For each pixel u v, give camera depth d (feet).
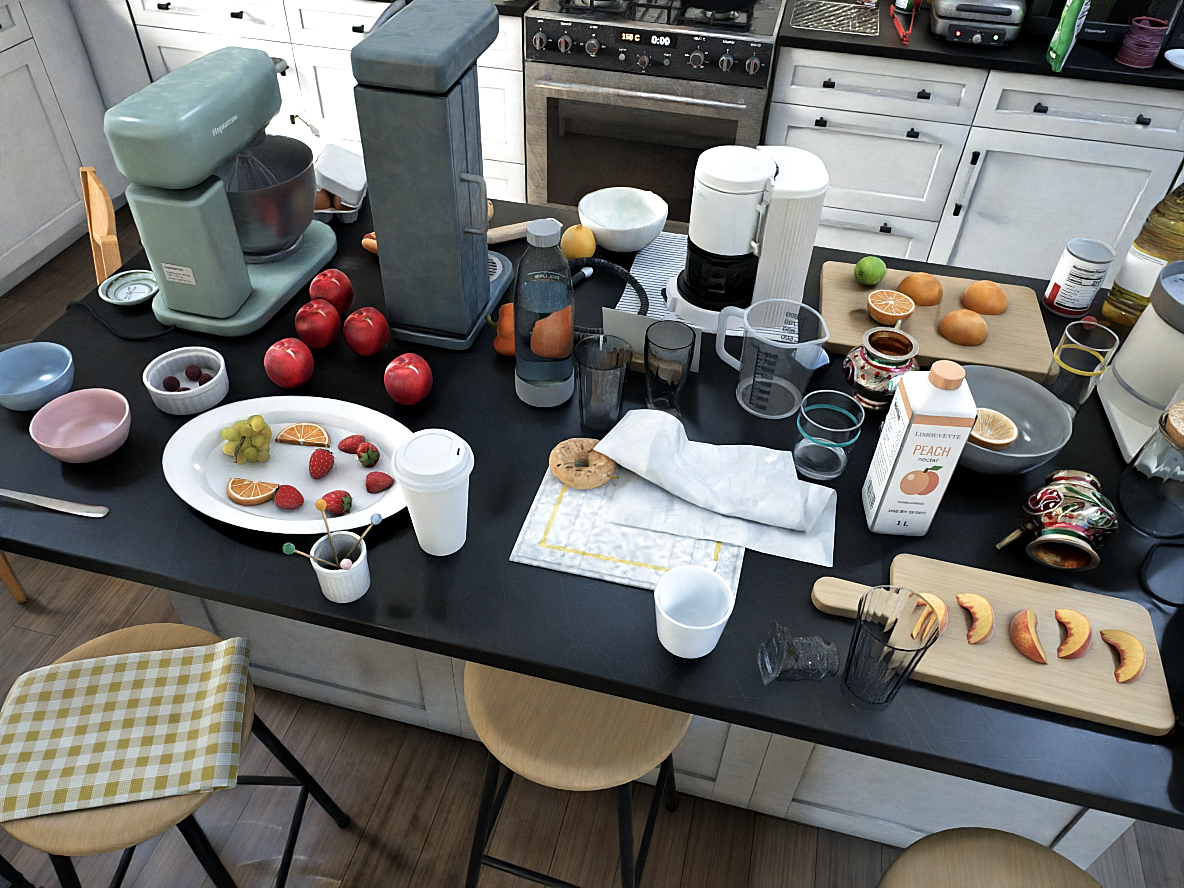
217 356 4.225
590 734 3.925
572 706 4.030
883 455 3.543
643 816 5.830
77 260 10.624
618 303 4.869
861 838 5.761
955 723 3.041
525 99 9.193
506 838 5.702
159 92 4.023
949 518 3.750
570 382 4.183
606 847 5.676
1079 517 3.369
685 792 5.936
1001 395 4.160
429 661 5.624
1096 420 4.248
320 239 5.081
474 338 4.541
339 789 5.912
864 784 5.375
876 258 4.853
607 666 3.172
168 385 4.151
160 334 4.510
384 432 3.950
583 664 3.176
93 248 6.729
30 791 3.641
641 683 3.125
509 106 9.397
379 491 3.747
